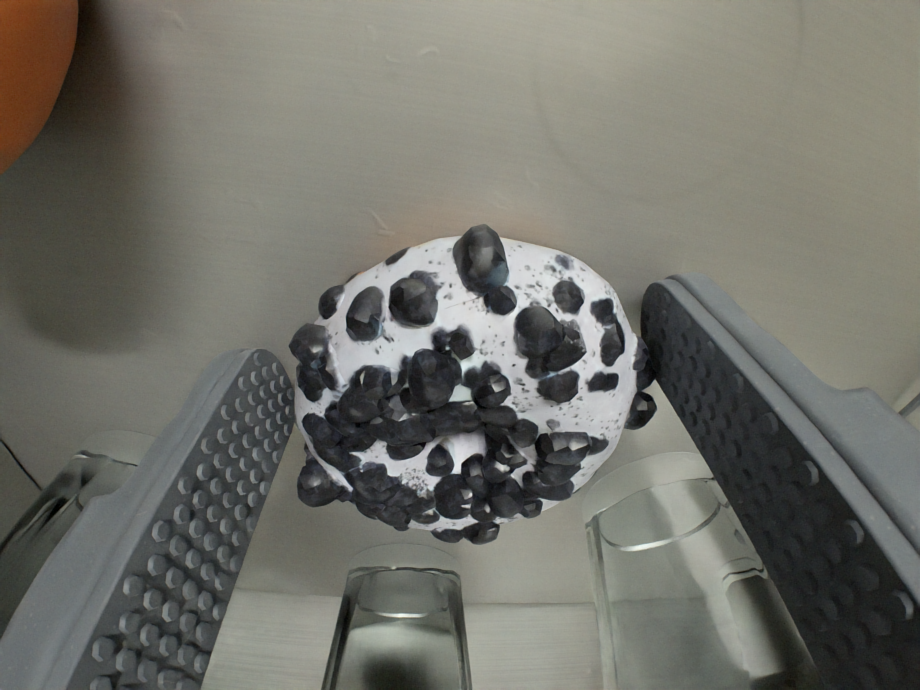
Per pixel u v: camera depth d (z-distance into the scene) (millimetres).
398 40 62
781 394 51
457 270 67
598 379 69
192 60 62
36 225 77
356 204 79
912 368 115
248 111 68
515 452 84
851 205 81
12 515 127
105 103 64
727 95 68
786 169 76
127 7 55
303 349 73
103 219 78
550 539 172
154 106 66
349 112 69
